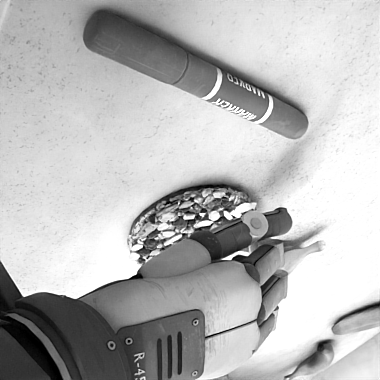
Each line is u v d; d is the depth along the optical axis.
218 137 0.290
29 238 0.314
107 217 0.320
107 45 0.203
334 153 0.334
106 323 0.191
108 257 0.356
